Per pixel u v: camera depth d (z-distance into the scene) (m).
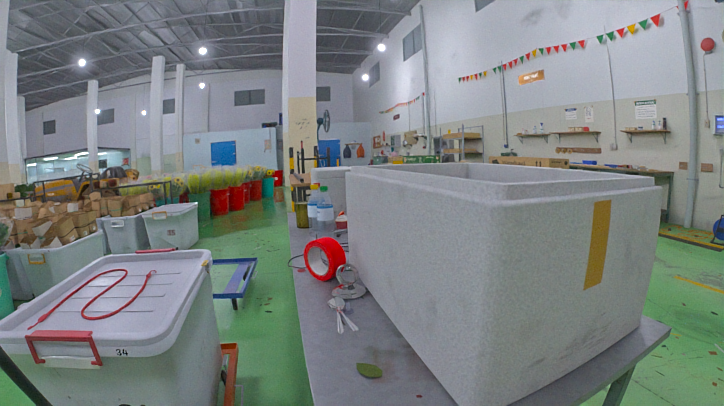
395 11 12.259
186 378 0.624
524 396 0.350
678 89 3.002
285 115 10.624
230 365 1.118
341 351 0.517
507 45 6.811
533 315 0.322
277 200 7.281
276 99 22.186
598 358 0.397
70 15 8.293
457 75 9.350
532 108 6.410
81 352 0.435
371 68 18.410
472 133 8.468
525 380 0.342
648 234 0.398
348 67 20.480
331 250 0.821
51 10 7.317
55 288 0.630
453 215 0.364
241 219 5.059
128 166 19.471
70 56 11.492
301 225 1.492
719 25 2.195
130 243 2.930
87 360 0.437
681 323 1.189
